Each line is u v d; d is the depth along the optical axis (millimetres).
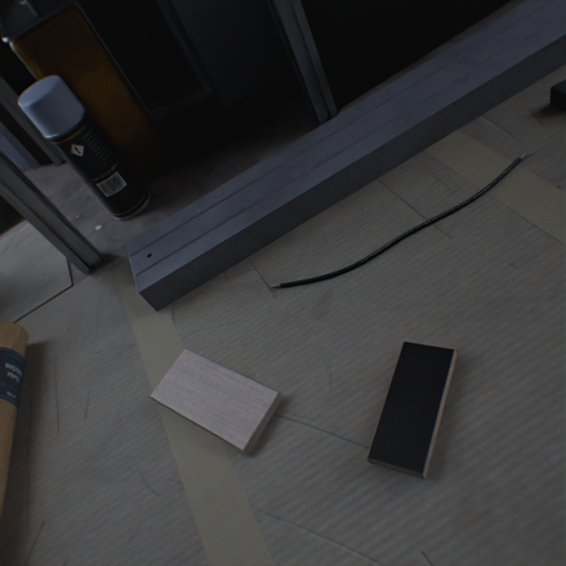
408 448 395
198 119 876
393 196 587
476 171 564
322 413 452
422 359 436
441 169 586
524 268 469
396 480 395
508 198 525
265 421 462
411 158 616
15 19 678
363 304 509
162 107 951
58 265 749
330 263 559
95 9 866
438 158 598
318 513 401
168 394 512
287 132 753
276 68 856
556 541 336
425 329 467
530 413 390
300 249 589
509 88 609
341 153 605
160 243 624
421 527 369
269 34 817
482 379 420
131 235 734
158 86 984
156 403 526
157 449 492
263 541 403
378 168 607
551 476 360
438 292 486
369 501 393
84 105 706
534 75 612
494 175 551
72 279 720
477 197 537
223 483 445
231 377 497
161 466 478
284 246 601
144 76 962
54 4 652
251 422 459
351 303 515
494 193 536
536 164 540
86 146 672
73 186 890
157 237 634
